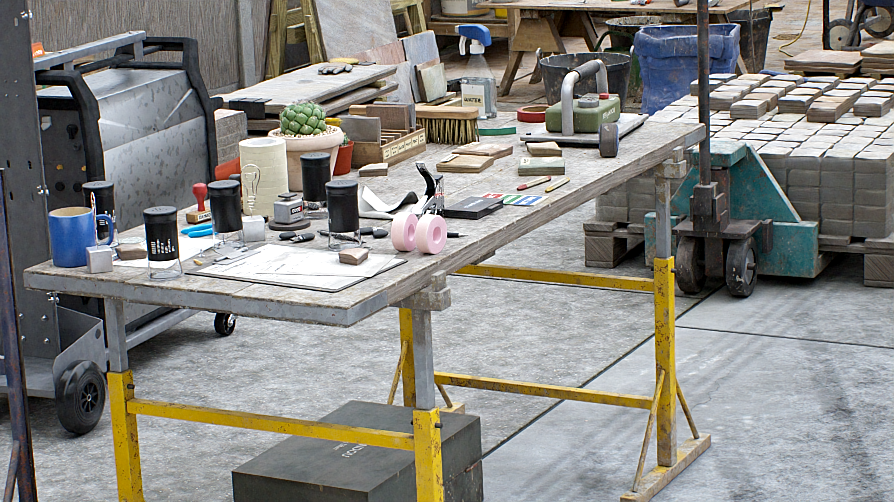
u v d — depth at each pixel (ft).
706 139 19.434
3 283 12.570
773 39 36.027
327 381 17.972
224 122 23.162
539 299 20.266
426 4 34.618
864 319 19.098
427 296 11.529
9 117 17.122
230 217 12.074
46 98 17.437
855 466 15.360
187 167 18.766
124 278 11.606
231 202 12.057
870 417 16.421
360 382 17.903
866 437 15.968
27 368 17.321
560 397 15.552
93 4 27.757
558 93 28.243
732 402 16.940
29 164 17.787
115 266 11.885
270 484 13.816
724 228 19.766
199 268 11.715
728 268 19.780
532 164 13.845
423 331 11.624
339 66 26.278
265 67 28.269
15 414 12.780
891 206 20.263
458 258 11.934
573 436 16.299
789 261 20.191
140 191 18.048
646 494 14.796
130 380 12.773
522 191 13.354
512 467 15.672
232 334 19.532
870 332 18.686
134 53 18.622
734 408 16.789
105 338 17.685
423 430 11.766
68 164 17.562
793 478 15.176
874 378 17.386
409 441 11.851
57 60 17.484
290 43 27.851
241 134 23.467
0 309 12.625
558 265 21.512
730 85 23.448
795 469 15.357
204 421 12.501
